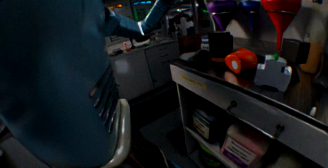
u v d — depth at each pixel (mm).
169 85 2225
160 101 1799
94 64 145
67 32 79
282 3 183
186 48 2142
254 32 412
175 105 1647
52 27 59
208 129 511
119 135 198
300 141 119
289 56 178
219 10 390
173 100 1766
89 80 123
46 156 84
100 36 183
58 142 83
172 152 996
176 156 950
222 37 337
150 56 1806
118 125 215
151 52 1791
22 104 53
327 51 160
